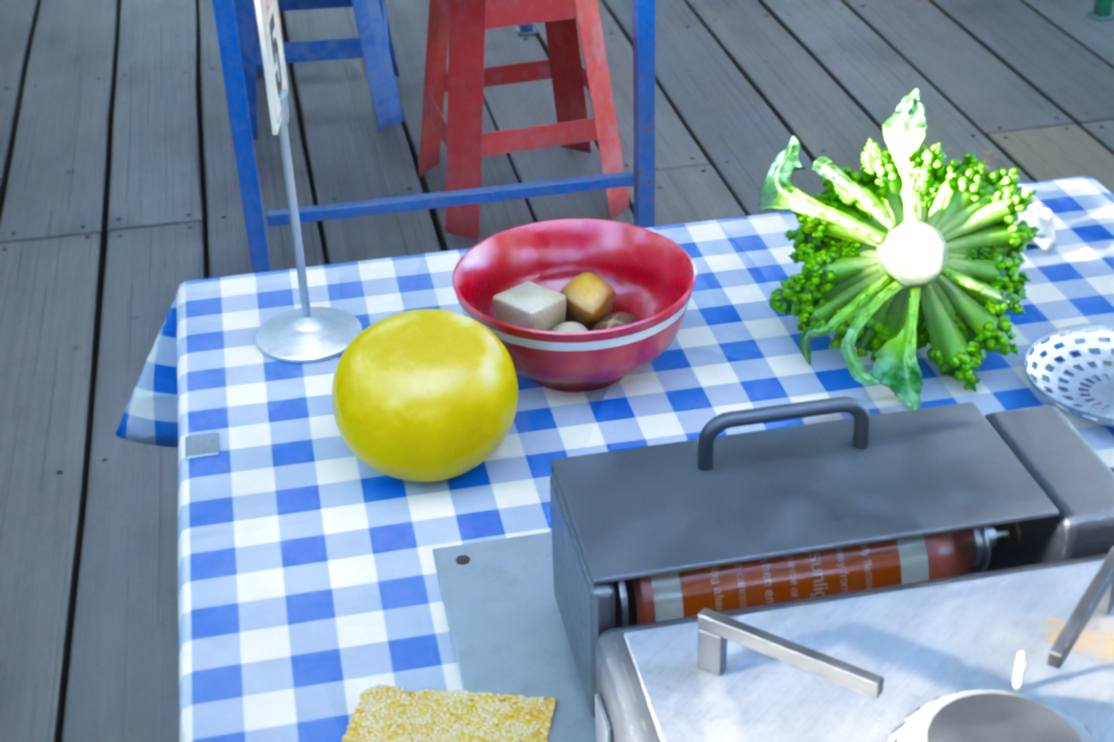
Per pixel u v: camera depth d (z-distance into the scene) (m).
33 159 3.218
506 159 3.163
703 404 1.048
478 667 0.838
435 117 2.909
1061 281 1.174
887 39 3.662
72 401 2.462
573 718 0.805
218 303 1.177
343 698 0.826
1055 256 1.206
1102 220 1.252
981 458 0.815
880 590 0.766
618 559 0.754
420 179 3.162
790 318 1.138
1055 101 3.331
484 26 2.721
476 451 0.948
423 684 0.834
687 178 3.068
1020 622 0.739
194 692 0.833
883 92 3.396
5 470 2.312
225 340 1.132
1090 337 1.082
